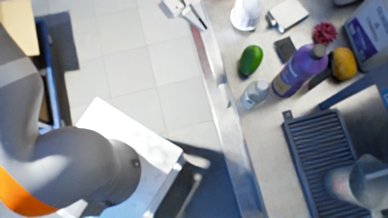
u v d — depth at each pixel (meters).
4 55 0.514
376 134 0.854
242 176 1.509
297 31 0.932
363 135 0.853
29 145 0.562
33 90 0.549
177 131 1.767
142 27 1.933
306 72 0.677
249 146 0.845
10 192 0.549
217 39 0.925
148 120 1.783
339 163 0.813
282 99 0.879
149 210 1.515
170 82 1.841
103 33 1.921
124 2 1.976
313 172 0.808
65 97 1.818
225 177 1.703
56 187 0.551
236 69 0.901
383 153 0.840
